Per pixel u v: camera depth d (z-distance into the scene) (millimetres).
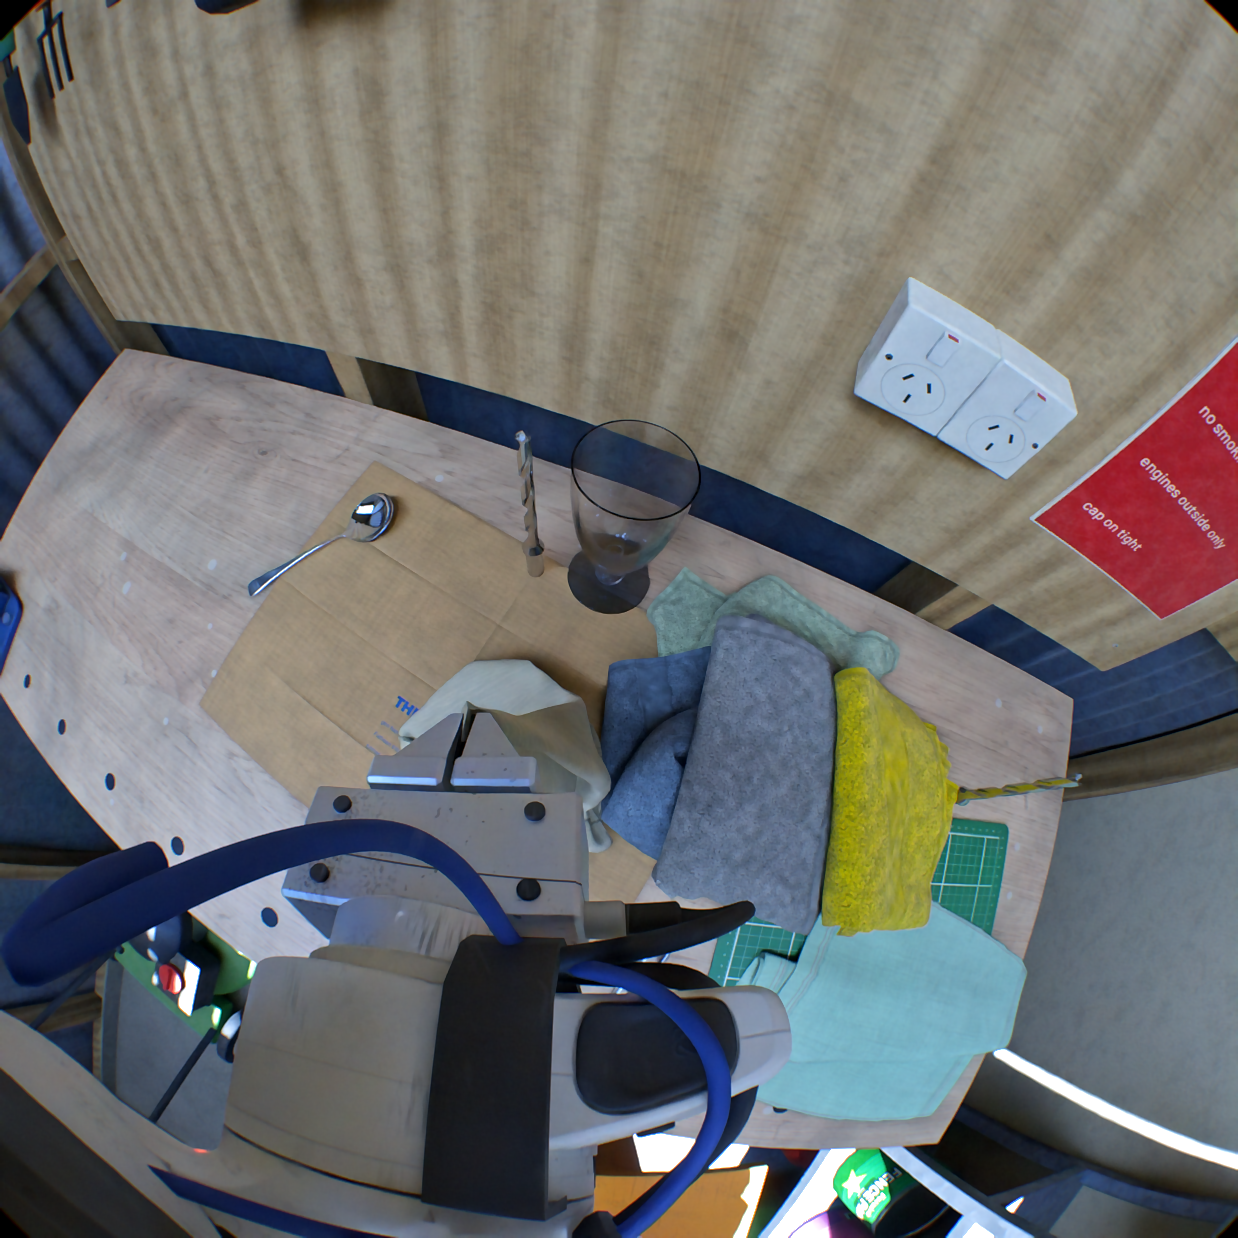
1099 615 363
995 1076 582
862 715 363
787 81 144
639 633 459
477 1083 66
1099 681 581
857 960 376
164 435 487
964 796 387
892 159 161
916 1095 331
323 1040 66
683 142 195
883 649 462
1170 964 371
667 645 437
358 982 78
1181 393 162
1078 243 142
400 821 141
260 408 508
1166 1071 238
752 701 366
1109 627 367
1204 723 507
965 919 396
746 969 374
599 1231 52
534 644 447
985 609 579
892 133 148
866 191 184
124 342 561
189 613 423
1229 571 221
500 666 398
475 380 439
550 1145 61
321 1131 51
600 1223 55
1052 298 179
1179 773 514
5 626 363
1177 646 430
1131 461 225
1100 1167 202
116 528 441
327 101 186
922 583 514
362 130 212
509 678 395
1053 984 604
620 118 190
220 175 241
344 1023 70
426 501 480
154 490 462
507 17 134
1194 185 62
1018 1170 350
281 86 167
